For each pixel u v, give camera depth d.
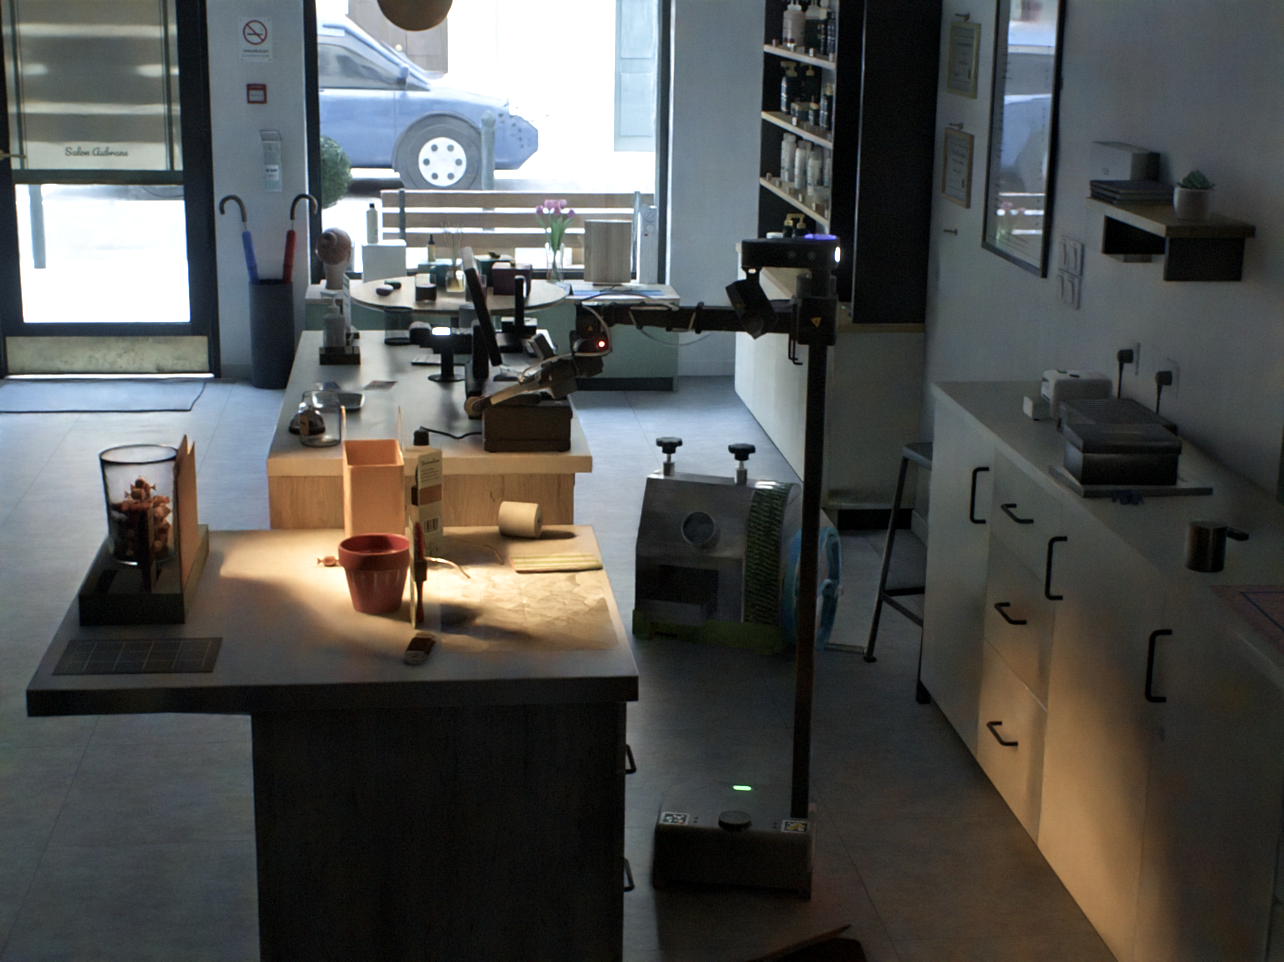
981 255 6.289
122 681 3.427
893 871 4.485
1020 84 5.827
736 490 5.888
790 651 5.898
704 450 8.282
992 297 6.175
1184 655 3.552
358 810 3.525
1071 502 4.117
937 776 5.013
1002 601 4.655
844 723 5.349
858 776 5.004
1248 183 4.271
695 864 4.318
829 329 4.059
